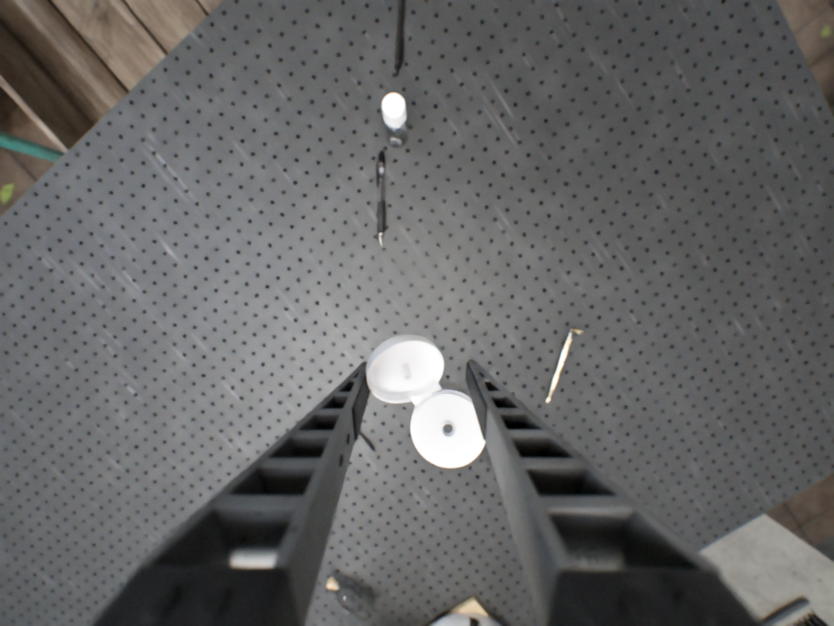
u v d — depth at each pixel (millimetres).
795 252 465
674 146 440
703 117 437
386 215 457
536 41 419
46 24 659
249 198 453
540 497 68
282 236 474
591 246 464
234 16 414
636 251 465
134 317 483
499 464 92
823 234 460
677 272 470
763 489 532
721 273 470
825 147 440
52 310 482
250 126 437
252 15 414
